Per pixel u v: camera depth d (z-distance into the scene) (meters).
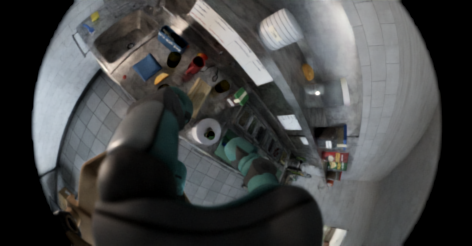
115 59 0.449
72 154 0.381
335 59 0.373
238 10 0.190
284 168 1.345
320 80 0.507
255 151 0.109
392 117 0.297
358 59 0.288
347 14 0.171
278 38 0.210
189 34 0.600
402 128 0.245
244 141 0.116
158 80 0.526
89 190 0.085
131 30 0.472
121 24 0.326
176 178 0.099
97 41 0.229
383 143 0.462
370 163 0.729
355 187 1.158
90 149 0.623
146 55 0.473
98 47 0.270
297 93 0.335
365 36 0.184
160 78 0.532
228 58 0.703
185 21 0.512
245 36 0.228
